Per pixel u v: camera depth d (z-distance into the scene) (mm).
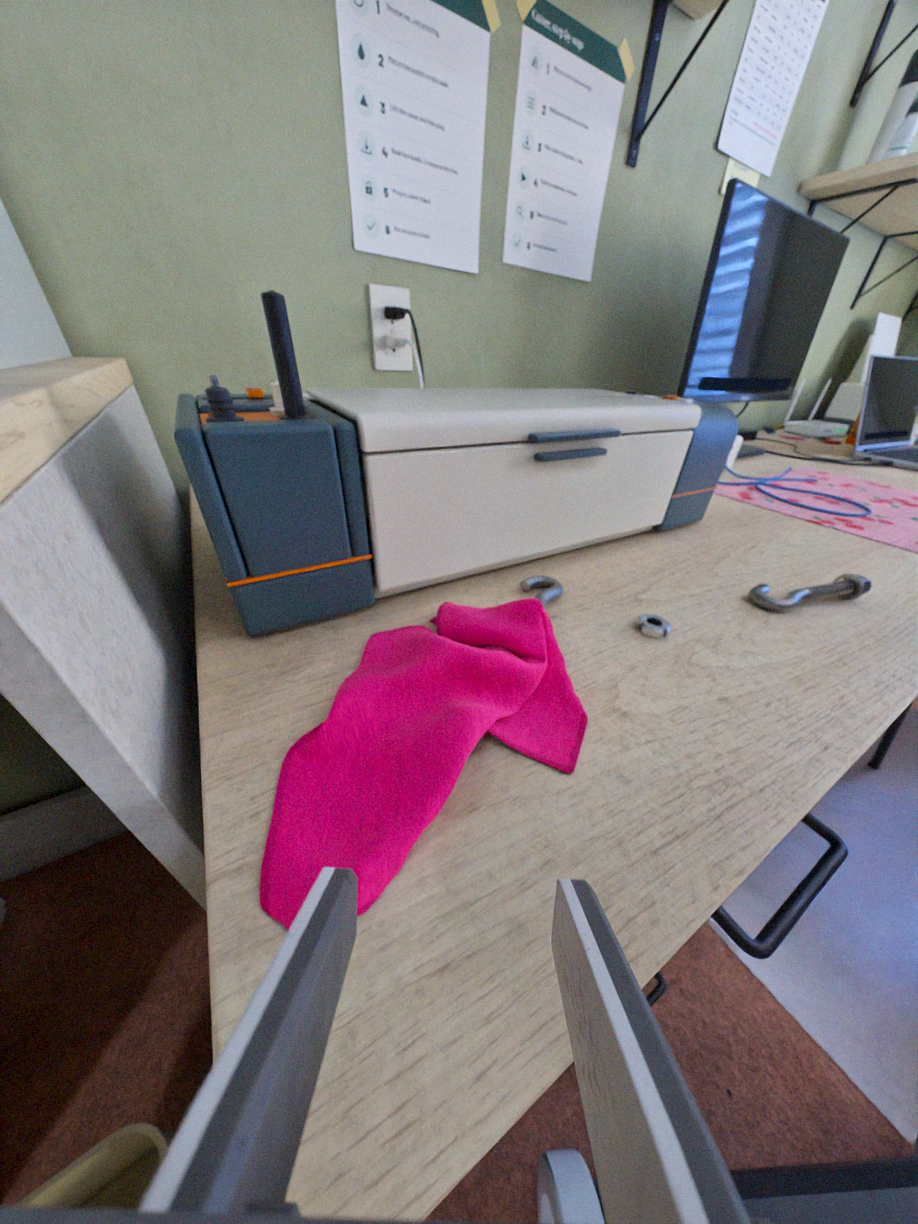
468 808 190
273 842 170
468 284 671
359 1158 107
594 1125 67
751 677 279
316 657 277
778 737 235
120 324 491
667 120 700
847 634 330
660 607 353
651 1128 50
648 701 255
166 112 429
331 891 89
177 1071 587
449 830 181
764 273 754
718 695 262
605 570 410
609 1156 61
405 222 583
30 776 715
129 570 260
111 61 398
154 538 359
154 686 239
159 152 440
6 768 688
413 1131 111
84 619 176
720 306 723
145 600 274
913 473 881
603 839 180
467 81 540
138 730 197
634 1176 53
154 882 789
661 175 745
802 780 211
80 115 404
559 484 359
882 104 929
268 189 497
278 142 481
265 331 566
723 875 170
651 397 450
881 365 944
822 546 492
